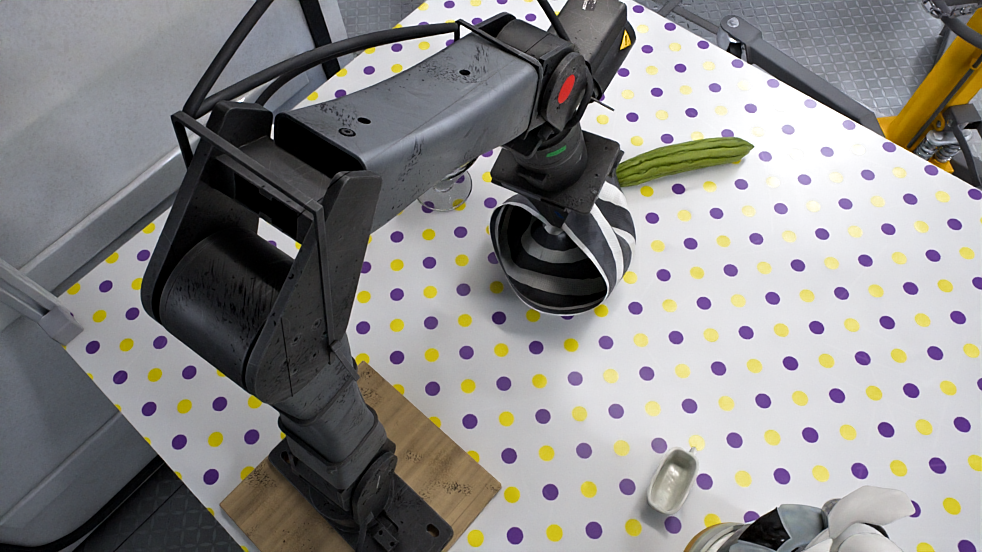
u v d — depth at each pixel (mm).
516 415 709
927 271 762
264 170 286
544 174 583
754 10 1952
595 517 661
